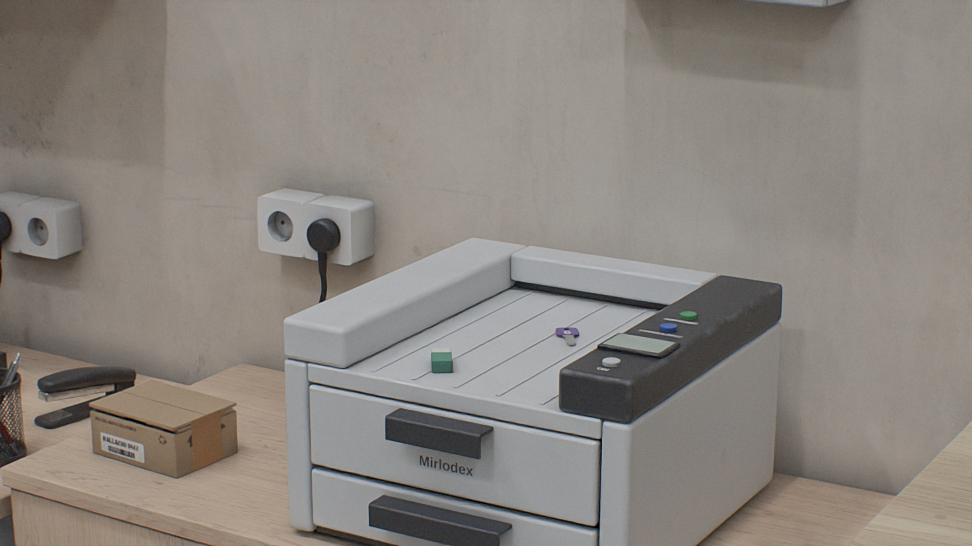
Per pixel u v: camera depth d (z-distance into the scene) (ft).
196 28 7.779
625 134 6.880
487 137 7.183
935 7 6.168
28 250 8.359
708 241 6.809
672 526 5.950
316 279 7.758
